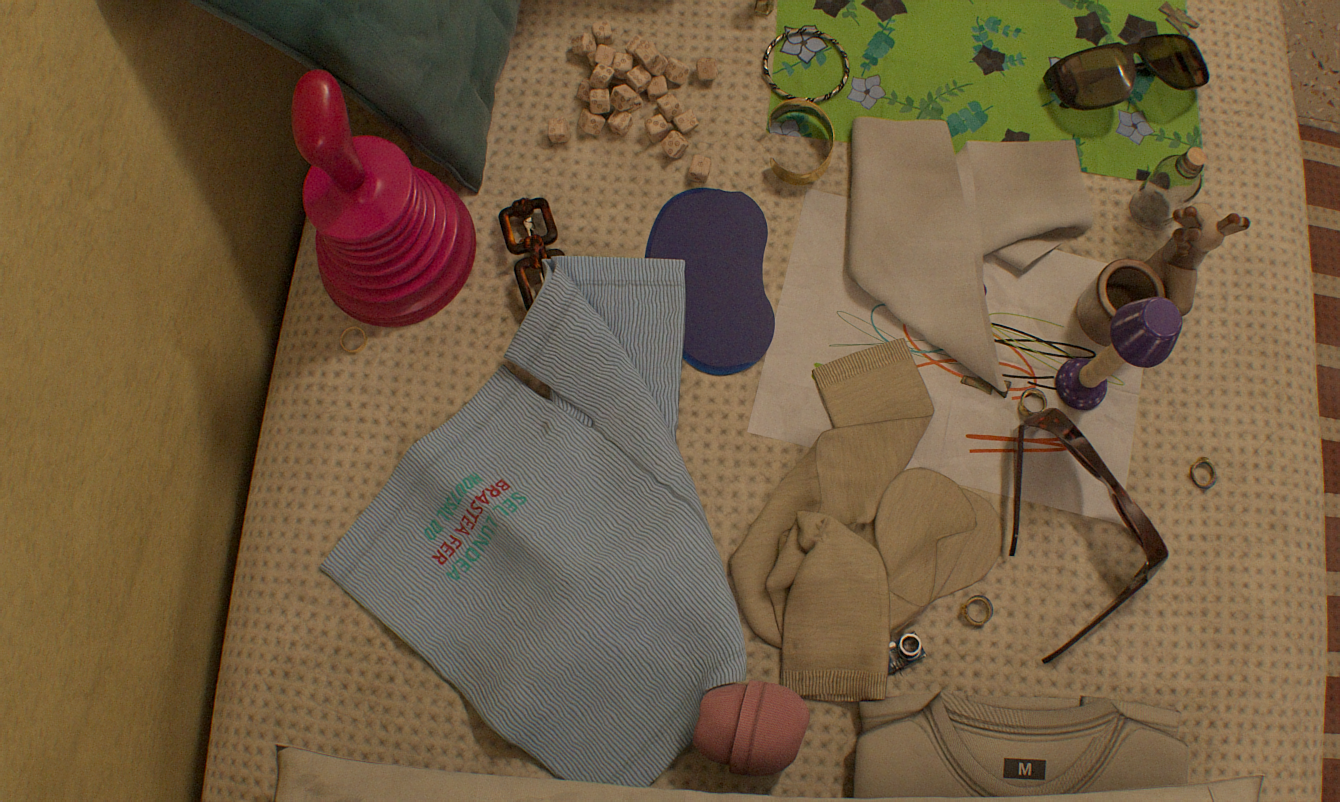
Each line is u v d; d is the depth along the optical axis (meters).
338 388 0.853
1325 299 1.501
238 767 0.782
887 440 0.828
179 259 0.813
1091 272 0.875
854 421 0.839
